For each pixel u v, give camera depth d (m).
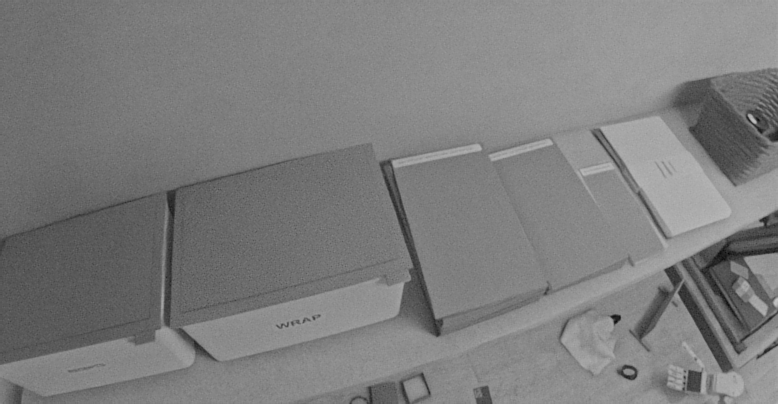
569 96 0.748
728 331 1.378
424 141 0.723
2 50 0.385
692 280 1.561
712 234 0.646
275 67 0.541
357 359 0.542
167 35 0.459
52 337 0.405
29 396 0.479
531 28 0.613
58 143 0.499
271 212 0.519
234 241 0.493
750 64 0.858
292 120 0.611
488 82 0.669
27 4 0.366
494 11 0.574
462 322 0.545
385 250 0.485
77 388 0.484
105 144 0.529
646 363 1.419
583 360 1.444
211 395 0.506
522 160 0.727
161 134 0.552
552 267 0.596
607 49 0.688
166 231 0.522
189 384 0.513
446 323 0.527
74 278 0.455
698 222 0.644
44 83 0.435
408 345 0.553
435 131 0.714
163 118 0.536
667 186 0.696
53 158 0.511
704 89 0.870
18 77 0.415
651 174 0.713
